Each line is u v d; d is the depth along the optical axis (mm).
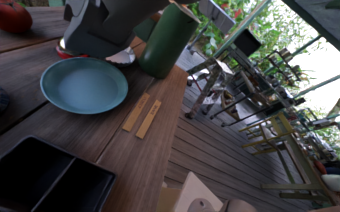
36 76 171
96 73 237
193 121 1546
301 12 2287
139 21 147
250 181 1500
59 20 265
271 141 1663
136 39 425
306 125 4005
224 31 2850
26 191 105
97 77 233
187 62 2647
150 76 343
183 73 477
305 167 1276
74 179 132
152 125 250
